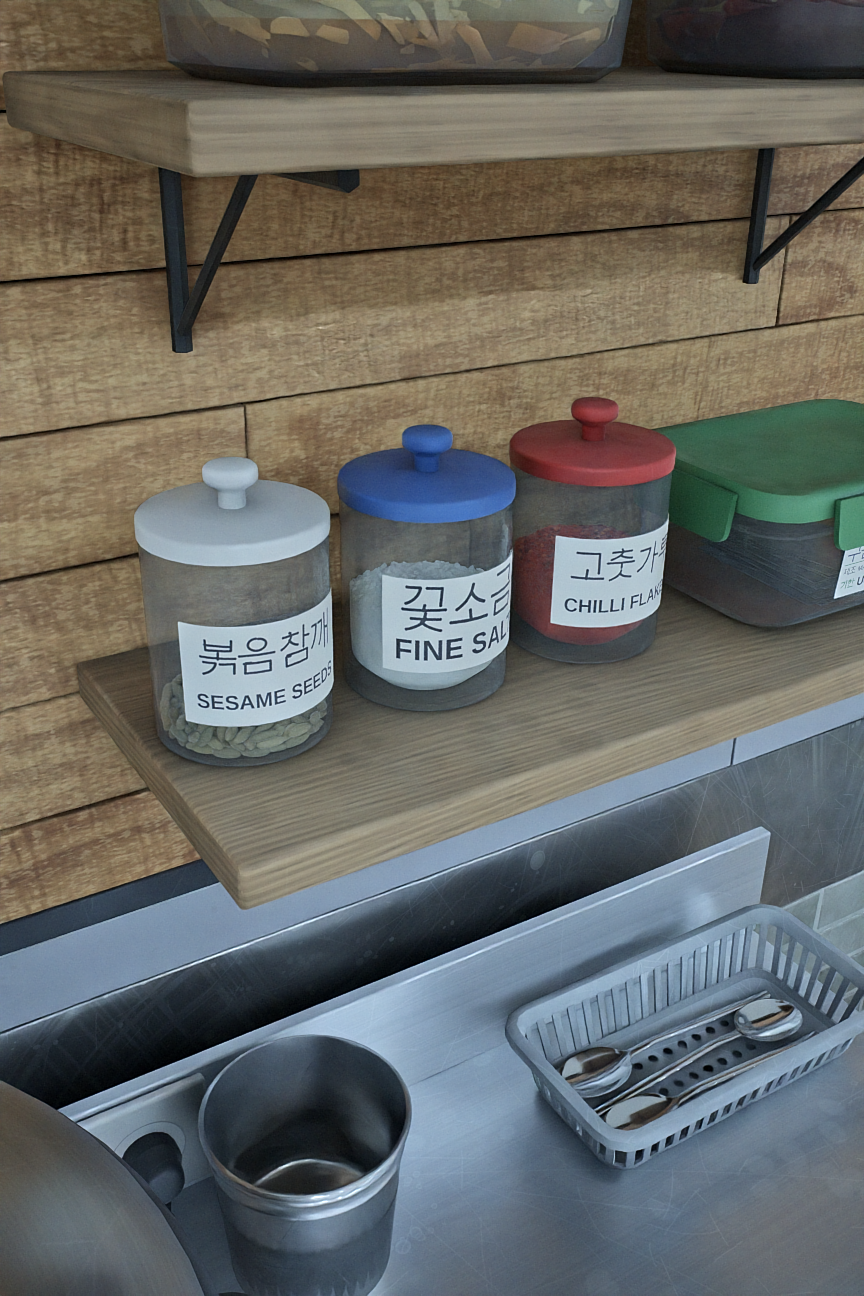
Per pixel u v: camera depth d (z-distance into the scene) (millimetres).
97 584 648
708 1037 957
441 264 683
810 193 806
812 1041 876
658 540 646
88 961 783
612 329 763
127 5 550
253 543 519
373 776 562
